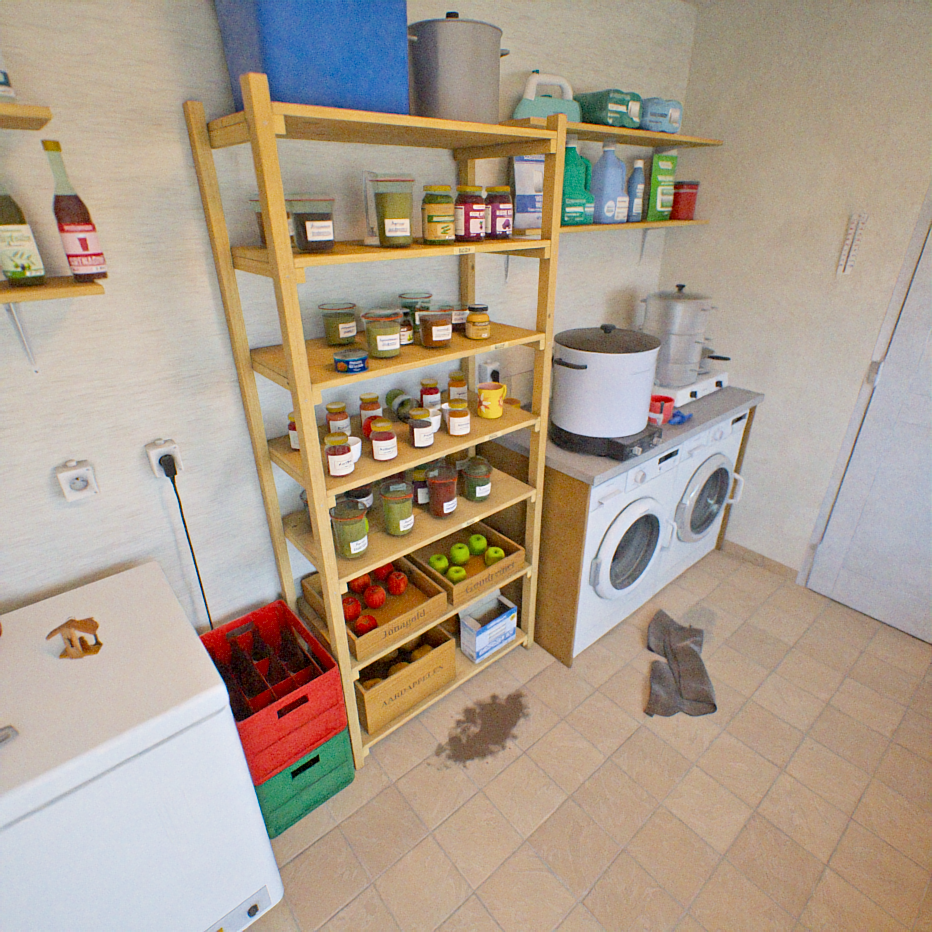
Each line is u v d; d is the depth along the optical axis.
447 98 1.346
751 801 1.709
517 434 2.098
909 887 1.494
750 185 2.310
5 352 1.194
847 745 1.881
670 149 2.334
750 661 2.224
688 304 2.188
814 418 2.386
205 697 1.065
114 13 1.124
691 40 2.306
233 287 1.394
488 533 2.170
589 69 1.997
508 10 1.704
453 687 2.013
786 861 1.554
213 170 1.278
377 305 1.755
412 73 1.367
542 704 2.041
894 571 2.322
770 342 2.433
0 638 1.202
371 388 1.848
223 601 1.755
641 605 2.533
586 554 1.992
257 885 1.355
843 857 1.562
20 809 0.901
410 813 1.681
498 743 1.894
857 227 2.066
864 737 1.909
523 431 2.125
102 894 1.067
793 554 2.637
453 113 1.360
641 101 1.909
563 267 2.266
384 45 1.168
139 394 1.393
